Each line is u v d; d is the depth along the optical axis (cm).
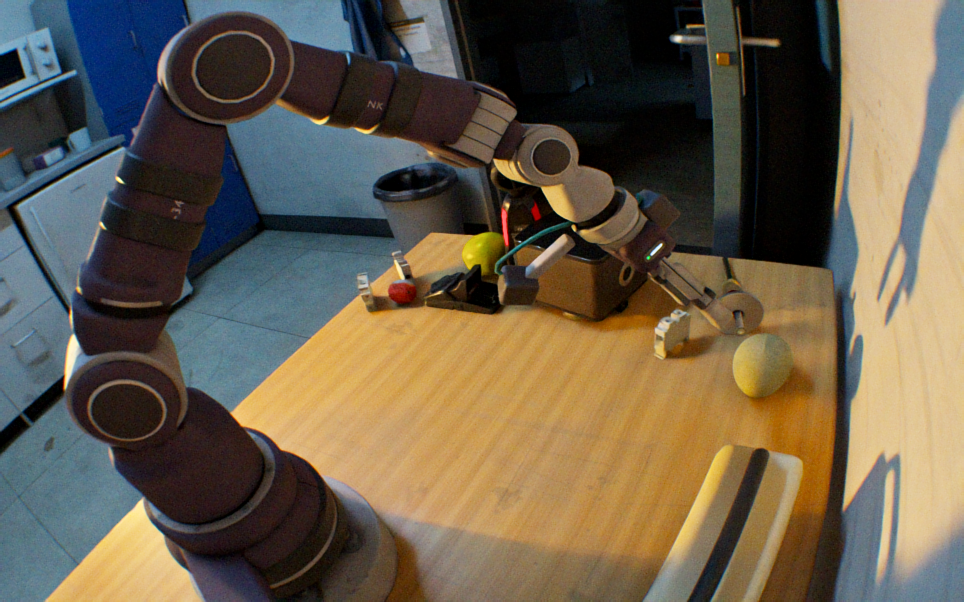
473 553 40.4
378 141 221.3
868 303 45.9
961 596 11.6
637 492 43.1
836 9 61.1
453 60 183.6
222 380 179.6
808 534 35.1
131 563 40.9
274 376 64.8
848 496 35.9
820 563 36.2
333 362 65.5
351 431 54.9
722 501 29.7
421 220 197.5
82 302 23.0
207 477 27.6
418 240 203.3
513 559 39.4
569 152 32.3
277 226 285.4
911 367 28.5
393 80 26.6
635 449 47.2
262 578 29.1
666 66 525.3
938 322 24.5
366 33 174.8
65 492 136.2
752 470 28.5
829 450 41.6
